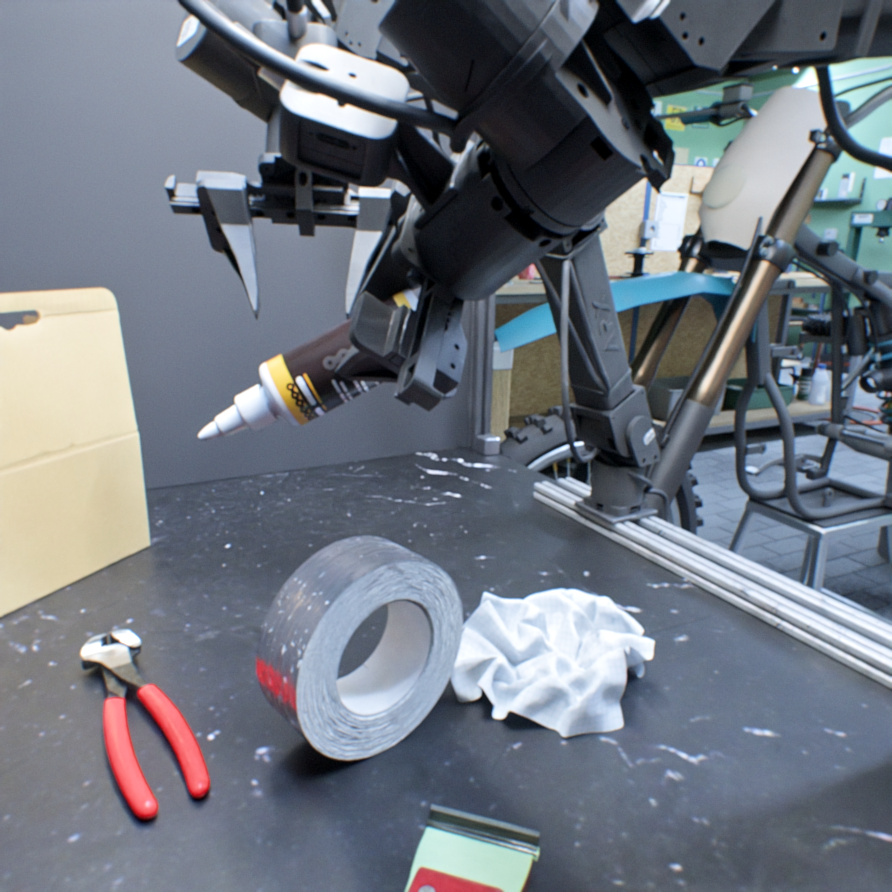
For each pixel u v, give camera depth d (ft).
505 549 2.678
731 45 0.893
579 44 0.878
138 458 2.542
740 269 5.058
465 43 0.857
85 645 1.885
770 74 23.614
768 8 0.893
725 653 2.051
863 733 1.742
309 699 1.454
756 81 24.083
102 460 2.405
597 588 2.401
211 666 1.934
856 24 0.969
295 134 0.978
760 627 2.194
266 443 3.411
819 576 5.759
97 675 1.890
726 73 1.092
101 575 2.423
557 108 0.882
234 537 2.735
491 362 3.789
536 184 0.969
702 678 1.932
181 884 1.304
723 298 5.220
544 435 4.566
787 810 1.502
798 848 1.413
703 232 5.064
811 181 4.634
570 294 2.378
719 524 9.640
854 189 21.575
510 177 0.983
